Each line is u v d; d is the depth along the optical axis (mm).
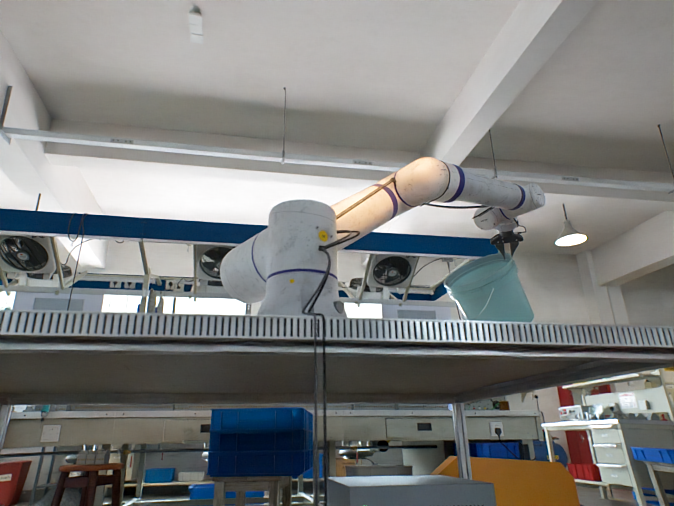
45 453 3329
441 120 5035
